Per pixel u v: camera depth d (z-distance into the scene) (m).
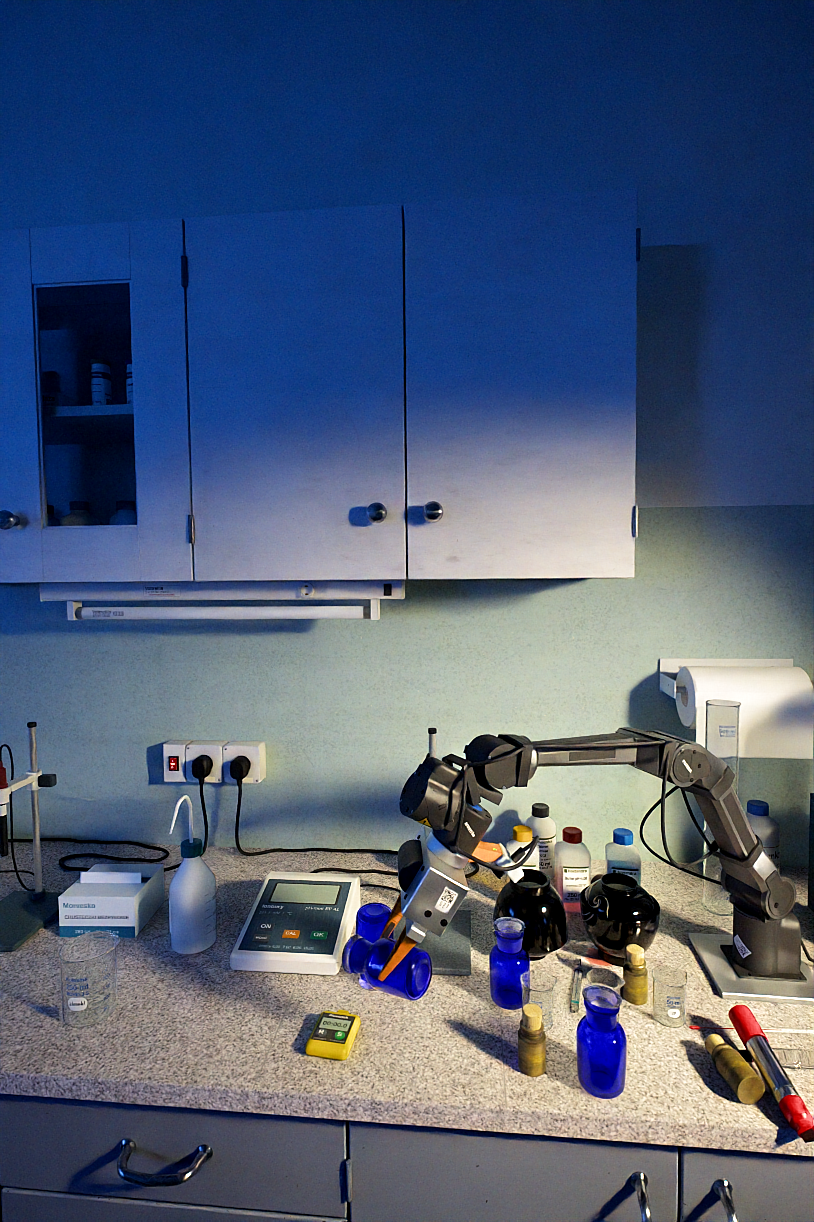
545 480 1.031
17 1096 0.804
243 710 1.396
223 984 0.943
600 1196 0.736
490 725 1.344
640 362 1.275
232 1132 0.777
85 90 1.356
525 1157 0.743
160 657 1.408
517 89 1.270
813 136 1.222
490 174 1.284
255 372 1.068
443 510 1.049
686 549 1.286
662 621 1.298
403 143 1.298
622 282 1.003
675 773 0.838
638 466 1.286
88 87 1.355
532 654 1.327
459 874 0.740
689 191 1.249
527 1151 0.742
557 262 1.011
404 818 1.373
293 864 1.324
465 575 1.052
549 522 1.034
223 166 1.336
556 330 1.016
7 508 1.125
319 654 1.372
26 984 0.947
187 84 1.334
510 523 1.040
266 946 0.980
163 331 1.080
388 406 1.049
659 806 1.318
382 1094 0.743
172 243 1.070
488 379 1.031
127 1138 0.791
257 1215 0.781
